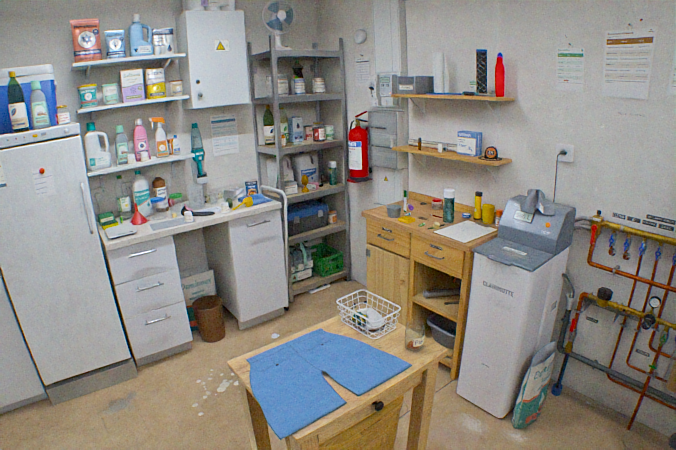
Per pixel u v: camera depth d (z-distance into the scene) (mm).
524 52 1832
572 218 1737
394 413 1341
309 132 3187
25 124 1706
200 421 1999
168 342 2460
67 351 2019
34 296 1856
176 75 2596
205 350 2625
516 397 1889
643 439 1592
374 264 2560
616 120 1546
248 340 2731
